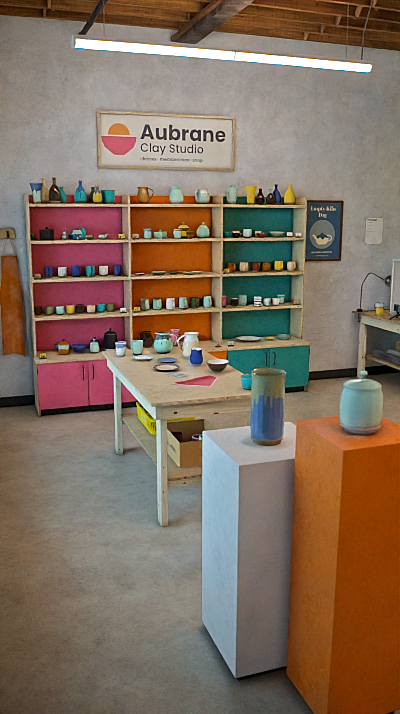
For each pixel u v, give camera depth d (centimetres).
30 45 559.0
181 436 421.6
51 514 397.8
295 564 240.0
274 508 241.1
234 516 240.3
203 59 609.8
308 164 666.6
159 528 380.8
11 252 590.3
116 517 394.4
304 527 231.0
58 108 577.5
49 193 568.9
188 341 463.8
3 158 571.4
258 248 667.2
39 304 607.5
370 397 212.6
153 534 373.6
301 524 233.1
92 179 600.1
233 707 240.8
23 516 394.8
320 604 223.2
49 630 285.8
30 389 622.1
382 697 230.6
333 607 214.5
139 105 599.8
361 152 683.3
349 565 212.5
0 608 301.5
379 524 213.0
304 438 226.4
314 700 232.2
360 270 712.5
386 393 668.4
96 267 617.6
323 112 660.1
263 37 623.8
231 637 252.7
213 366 423.5
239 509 236.3
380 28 569.1
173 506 409.7
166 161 618.6
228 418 586.3
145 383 399.2
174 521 389.6
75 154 590.6
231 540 245.1
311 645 231.8
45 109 574.1
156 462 401.6
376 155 689.8
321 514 218.3
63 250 604.3
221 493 252.1
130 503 413.7
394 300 688.9
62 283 610.3
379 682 228.4
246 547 240.7
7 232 583.5
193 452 393.8
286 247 677.1
